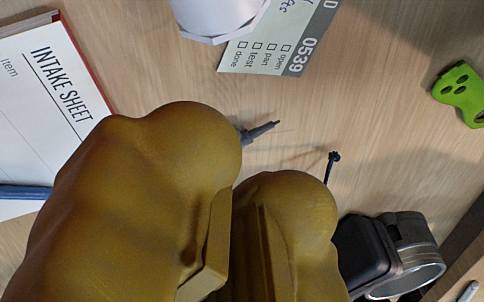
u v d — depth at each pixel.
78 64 0.271
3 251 0.430
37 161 0.331
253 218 0.123
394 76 0.358
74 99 0.292
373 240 0.513
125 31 0.271
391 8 0.303
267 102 0.349
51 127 0.308
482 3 0.317
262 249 0.116
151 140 0.110
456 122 0.431
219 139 0.111
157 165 0.108
